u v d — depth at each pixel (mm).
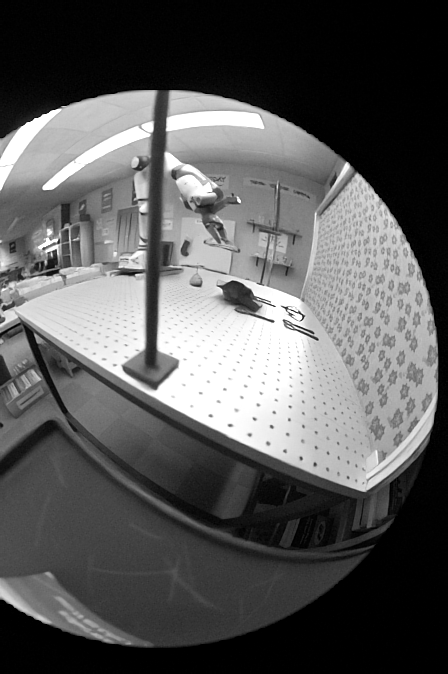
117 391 282
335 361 298
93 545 94
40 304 505
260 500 649
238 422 177
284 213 1218
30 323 407
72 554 80
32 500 115
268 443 156
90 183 1902
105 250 3267
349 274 266
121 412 1227
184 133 521
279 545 255
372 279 140
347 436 137
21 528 83
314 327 476
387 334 110
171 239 2418
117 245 2837
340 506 233
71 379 1464
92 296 533
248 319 425
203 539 104
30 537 79
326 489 117
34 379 1205
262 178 1004
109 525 114
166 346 292
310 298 748
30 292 1078
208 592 52
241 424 175
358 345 230
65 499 127
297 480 145
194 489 813
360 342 221
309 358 294
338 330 358
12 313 886
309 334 386
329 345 370
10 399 1013
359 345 225
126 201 2286
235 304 525
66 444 179
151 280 161
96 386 1416
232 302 532
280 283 1874
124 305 454
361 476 80
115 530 111
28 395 1123
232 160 946
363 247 136
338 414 172
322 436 148
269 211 1331
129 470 708
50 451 168
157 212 116
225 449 197
